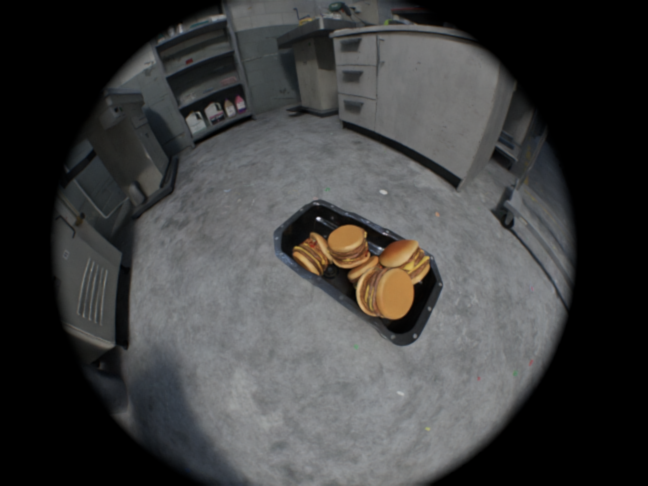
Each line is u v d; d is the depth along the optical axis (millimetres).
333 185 772
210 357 416
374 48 508
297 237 559
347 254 410
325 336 434
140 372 361
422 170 796
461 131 486
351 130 1152
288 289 522
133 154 693
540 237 340
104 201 891
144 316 497
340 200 711
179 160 1408
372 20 606
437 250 531
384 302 277
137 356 397
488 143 521
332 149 981
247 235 662
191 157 1353
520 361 241
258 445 265
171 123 1336
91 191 706
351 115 996
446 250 525
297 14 916
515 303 357
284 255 447
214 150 1305
